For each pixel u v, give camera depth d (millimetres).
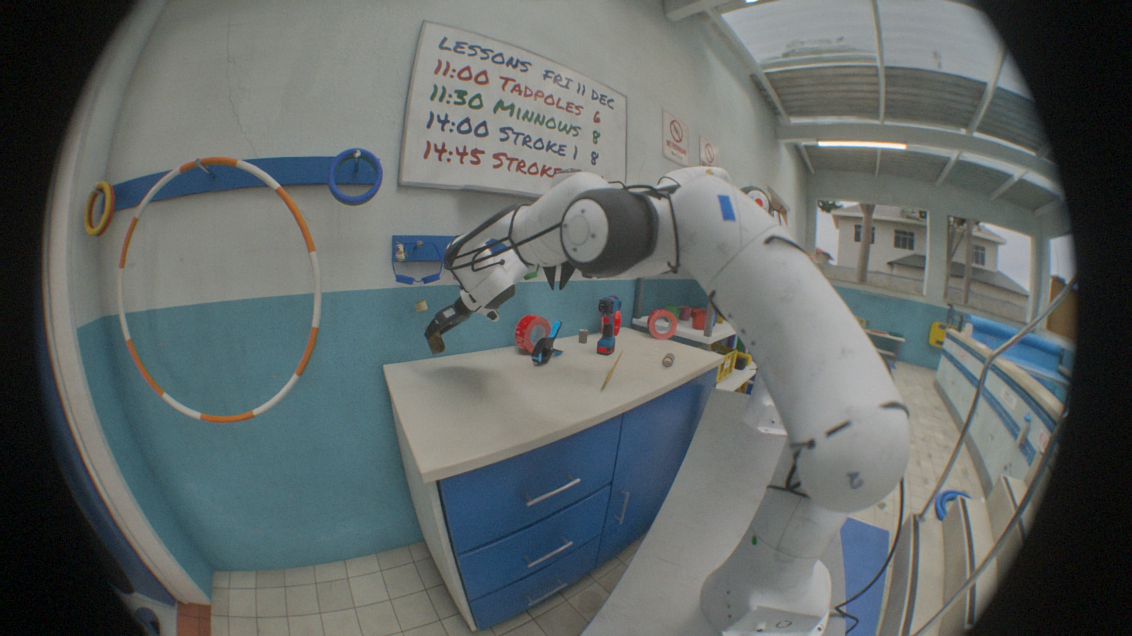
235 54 354
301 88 545
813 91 2083
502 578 615
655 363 1013
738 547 279
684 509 485
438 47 740
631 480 867
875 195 3324
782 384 214
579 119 1130
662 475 1004
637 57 1283
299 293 687
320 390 757
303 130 592
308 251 618
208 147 409
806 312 203
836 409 152
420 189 851
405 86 736
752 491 504
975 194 1472
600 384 836
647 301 1624
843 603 166
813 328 196
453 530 505
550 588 756
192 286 461
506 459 554
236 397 580
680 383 895
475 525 536
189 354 467
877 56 1013
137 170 234
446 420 606
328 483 785
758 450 644
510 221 495
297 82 530
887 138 1718
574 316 1323
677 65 1497
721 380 1663
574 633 684
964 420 1005
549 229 383
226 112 414
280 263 638
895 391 136
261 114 493
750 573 232
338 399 796
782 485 246
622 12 1164
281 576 599
